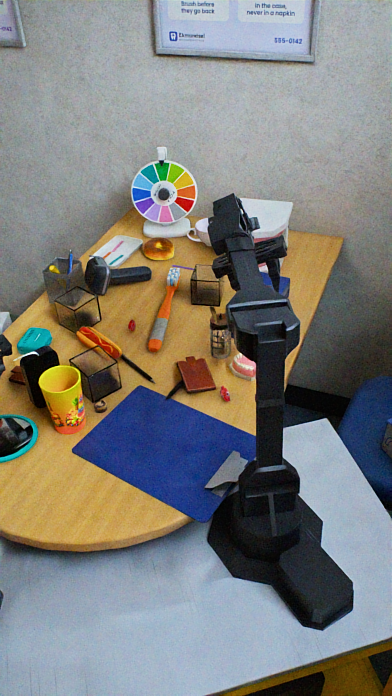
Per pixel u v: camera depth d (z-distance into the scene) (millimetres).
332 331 2016
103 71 1751
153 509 1055
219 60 1605
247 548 1034
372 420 1546
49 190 2104
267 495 997
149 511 1052
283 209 1629
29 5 1712
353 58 1479
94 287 1561
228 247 1014
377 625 957
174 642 950
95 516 1048
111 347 1364
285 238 1715
